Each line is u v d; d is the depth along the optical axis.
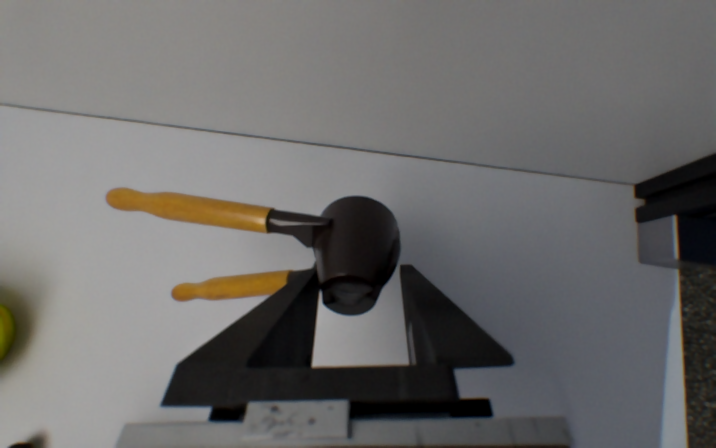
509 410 0.248
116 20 0.183
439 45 0.162
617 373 0.250
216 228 0.296
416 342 0.106
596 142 0.226
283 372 0.066
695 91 0.165
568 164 0.266
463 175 0.294
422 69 0.182
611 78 0.165
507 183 0.289
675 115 0.185
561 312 0.262
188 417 0.261
